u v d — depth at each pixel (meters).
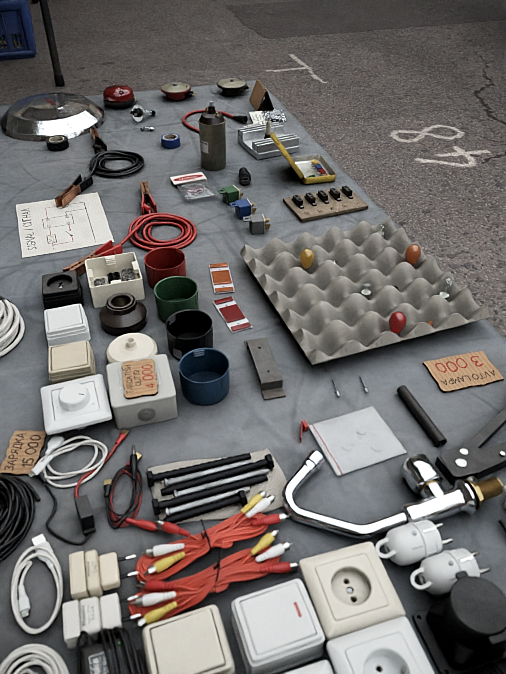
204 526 0.666
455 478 0.715
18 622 0.575
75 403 0.745
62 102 1.512
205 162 1.324
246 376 0.845
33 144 1.432
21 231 1.132
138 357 0.839
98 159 1.373
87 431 0.767
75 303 0.955
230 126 1.524
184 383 0.790
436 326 0.910
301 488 0.705
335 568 0.595
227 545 0.627
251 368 0.857
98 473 0.718
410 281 0.980
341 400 0.812
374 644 0.534
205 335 0.845
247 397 0.815
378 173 1.335
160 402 0.758
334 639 0.539
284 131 1.502
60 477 0.708
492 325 0.938
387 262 1.019
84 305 0.964
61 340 0.883
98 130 1.499
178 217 1.156
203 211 1.196
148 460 0.734
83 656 0.528
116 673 0.515
